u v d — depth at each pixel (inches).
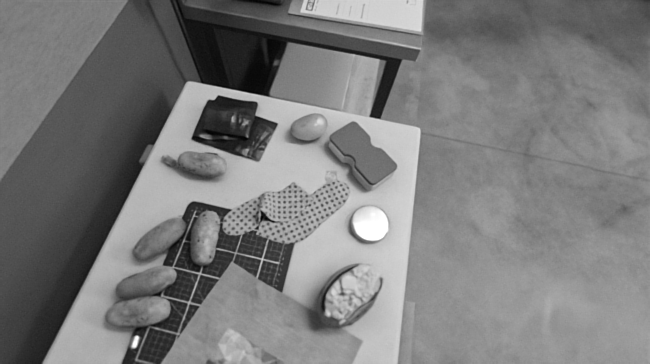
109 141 26.13
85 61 22.18
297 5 31.32
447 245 58.49
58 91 20.65
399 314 21.82
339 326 19.71
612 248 59.36
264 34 33.20
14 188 19.18
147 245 21.38
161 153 26.31
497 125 70.23
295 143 27.16
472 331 52.54
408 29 30.43
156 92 30.96
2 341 20.59
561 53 80.27
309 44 33.08
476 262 57.36
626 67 79.01
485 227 60.20
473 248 58.42
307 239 23.74
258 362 20.14
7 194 18.85
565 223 61.11
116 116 26.30
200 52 37.73
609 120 71.90
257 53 58.54
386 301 22.10
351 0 31.88
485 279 56.15
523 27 83.80
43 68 19.34
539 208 62.23
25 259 20.94
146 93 29.49
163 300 20.13
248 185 25.39
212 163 24.15
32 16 18.07
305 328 21.17
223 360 20.12
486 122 70.46
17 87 18.10
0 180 18.28
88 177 24.73
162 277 20.48
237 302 21.47
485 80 75.61
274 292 21.50
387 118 69.93
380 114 40.11
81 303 21.36
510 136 69.12
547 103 73.34
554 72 77.47
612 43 82.43
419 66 76.70
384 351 20.80
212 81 42.63
